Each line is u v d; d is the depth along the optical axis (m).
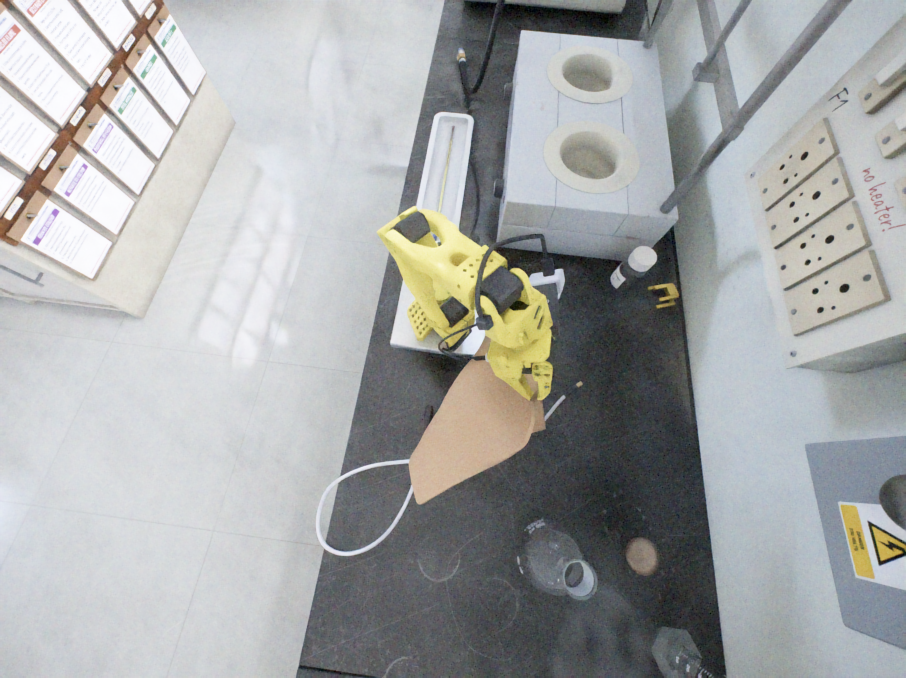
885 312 0.265
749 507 0.432
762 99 0.361
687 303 0.602
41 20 0.982
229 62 1.983
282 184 1.683
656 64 0.640
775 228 0.366
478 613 0.452
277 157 1.742
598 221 0.543
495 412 0.455
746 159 0.506
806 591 0.354
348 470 0.510
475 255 0.322
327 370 1.367
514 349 0.350
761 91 0.357
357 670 0.430
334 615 0.449
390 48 2.043
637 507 0.497
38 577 1.118
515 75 0.673
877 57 0.292
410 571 0.467
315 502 1.204
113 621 1.081
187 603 1.100
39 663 1.044
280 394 1.332
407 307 0.581
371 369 0.563
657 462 0.519
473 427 0.451
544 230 0.578
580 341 0.584
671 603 0.458
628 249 0.596
